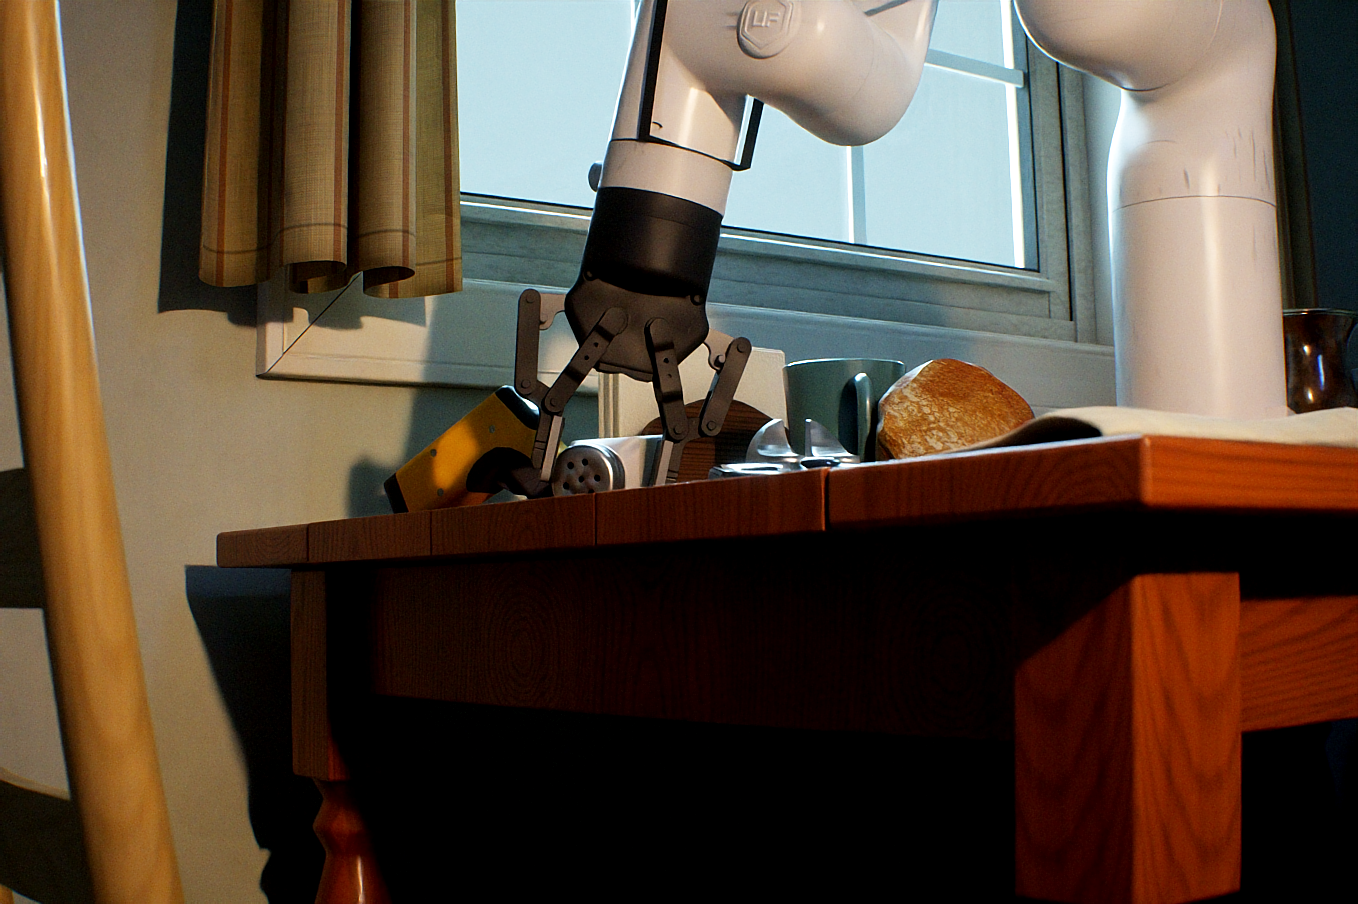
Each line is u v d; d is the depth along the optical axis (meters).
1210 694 0.631
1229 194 0.930
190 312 1.301
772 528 0.716
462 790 1.399
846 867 1.612
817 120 1.022
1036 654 0.648
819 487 0.693
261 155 1.258
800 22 0.961
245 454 1.318
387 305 1.381
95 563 0.595
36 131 0.595
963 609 0.708
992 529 0.702
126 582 0.606
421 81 1.337
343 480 1.362
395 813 1.364
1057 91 1.959
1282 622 0.690
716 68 1.000
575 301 1.036
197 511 1.293
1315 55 2.147
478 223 1.528
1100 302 1.943
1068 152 1.947
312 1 1.202
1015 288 1.890
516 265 1.541
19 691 1.206
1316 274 1.821
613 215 1.023
